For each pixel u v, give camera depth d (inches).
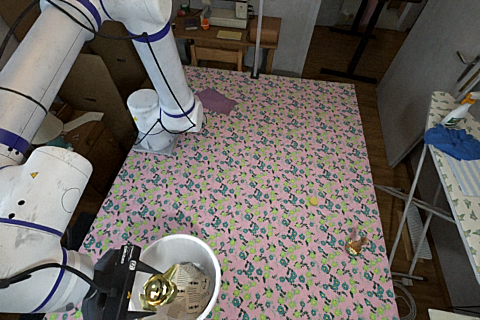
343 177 50.84
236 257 41.09
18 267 13.71
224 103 62.36
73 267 16.19
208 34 82.04
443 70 68.16
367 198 48.12
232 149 54.42
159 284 23.54
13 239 13.96
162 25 28.64
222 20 83.40
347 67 123.60
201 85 67.01
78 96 69.92
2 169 16.30
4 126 18.06
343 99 65.07
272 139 56.40
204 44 82.68
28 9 21.40
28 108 19.46
